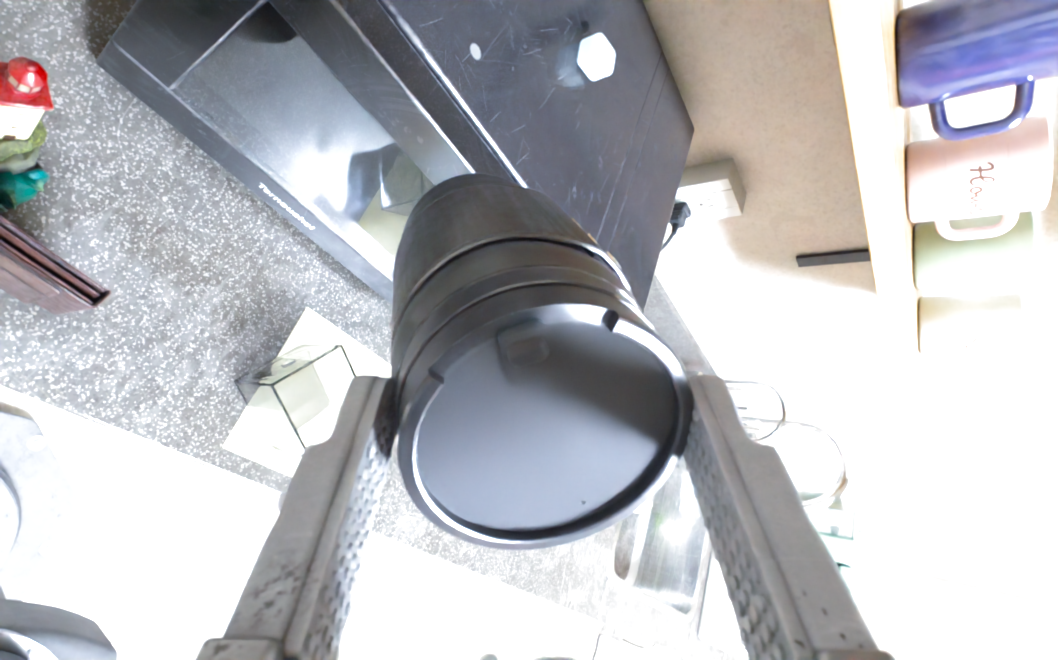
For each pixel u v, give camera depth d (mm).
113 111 422
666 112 606
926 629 2063
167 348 449
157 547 1217
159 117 447
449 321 124
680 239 913
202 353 470
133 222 432
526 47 404
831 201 739
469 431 126
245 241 500
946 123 425
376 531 611
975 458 1212
